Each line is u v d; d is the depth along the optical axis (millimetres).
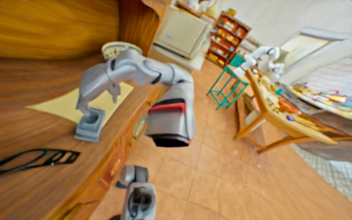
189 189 1121
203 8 2774
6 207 223
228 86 3273
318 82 3618
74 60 493
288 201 1526
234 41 3355
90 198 458
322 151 2730
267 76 4429
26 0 384
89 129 312
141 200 296
